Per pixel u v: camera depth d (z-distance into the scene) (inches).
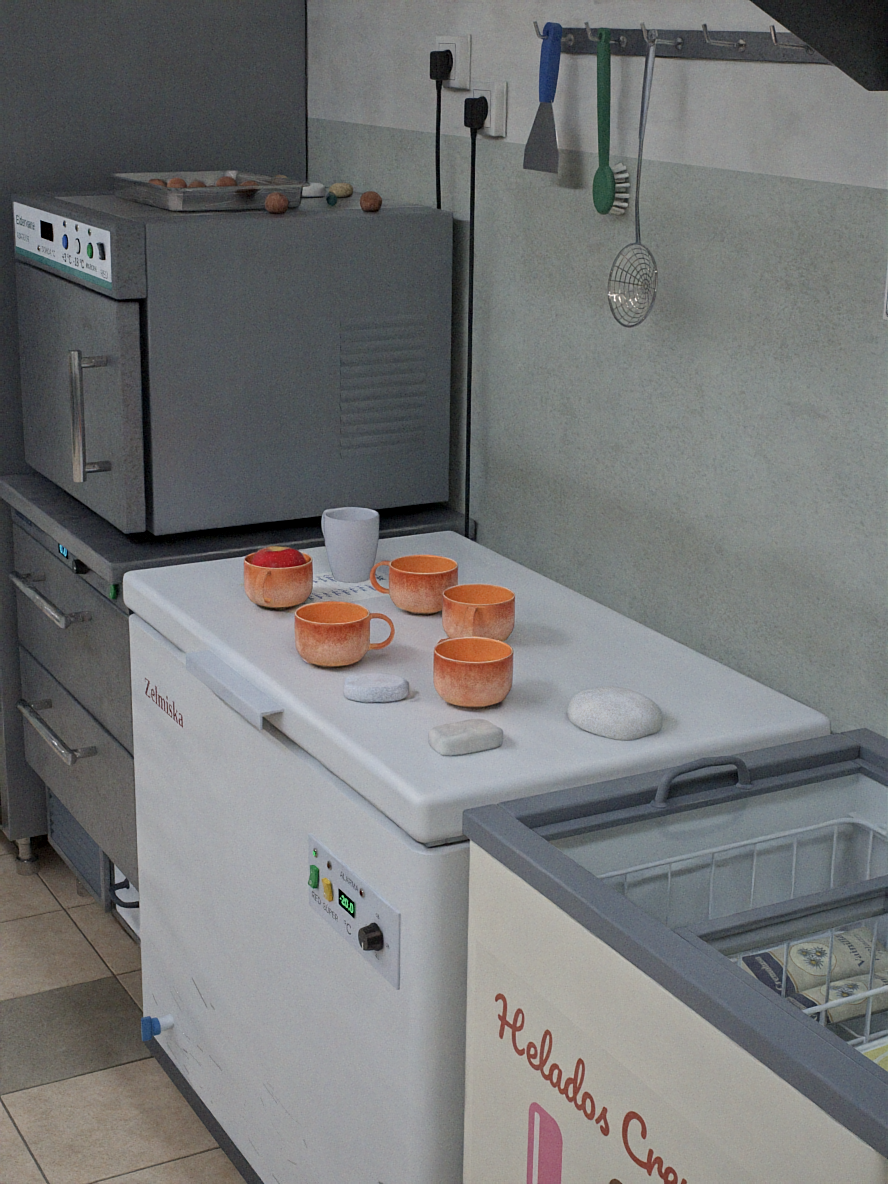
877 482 91.96
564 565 119.03
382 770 85.32
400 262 122.40
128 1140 115.97
